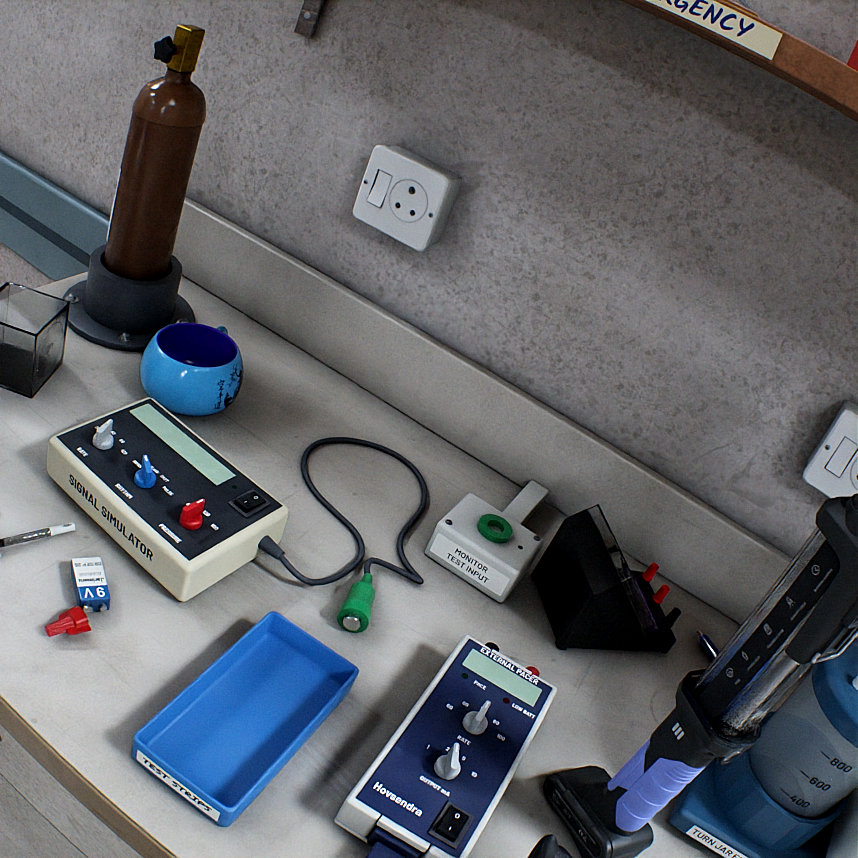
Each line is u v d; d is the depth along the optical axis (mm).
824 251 702
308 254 982
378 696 634
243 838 492
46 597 590
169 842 470
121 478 657
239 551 664
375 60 846
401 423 958
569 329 860
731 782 598
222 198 1013
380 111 868
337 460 862
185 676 584
